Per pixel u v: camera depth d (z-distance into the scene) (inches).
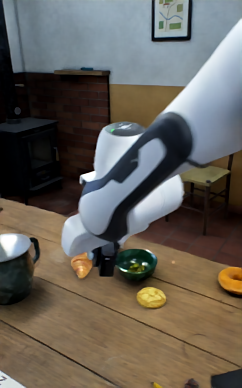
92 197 20.32
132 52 124.17
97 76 134.29
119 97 133.24
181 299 38.81
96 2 125.19
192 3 108.07
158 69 121.06
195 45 111.76
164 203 22.03
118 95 133.18
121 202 18.88
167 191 22.01
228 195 116.21
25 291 39.11
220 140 15.31
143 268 42.81
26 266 38.31
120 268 40.54
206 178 105.77
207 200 105.39
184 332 34.54
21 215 59.04
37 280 42.73
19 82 152.47
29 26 145.01
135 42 122.30
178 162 15.94
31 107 159.04
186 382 28.89
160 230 113.81
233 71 13.74
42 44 144.57
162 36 116.10
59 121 152.31
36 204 135.05
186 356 31.98
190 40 112.07
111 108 136.91
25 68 154.14
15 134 121.94
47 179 139.44
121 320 36.20
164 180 17.26
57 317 36.93
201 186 127.34
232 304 37.91
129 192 18.28
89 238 28.20
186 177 108.08
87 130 145.64
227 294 39.38
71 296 39.82
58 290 40.87
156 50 119.19
